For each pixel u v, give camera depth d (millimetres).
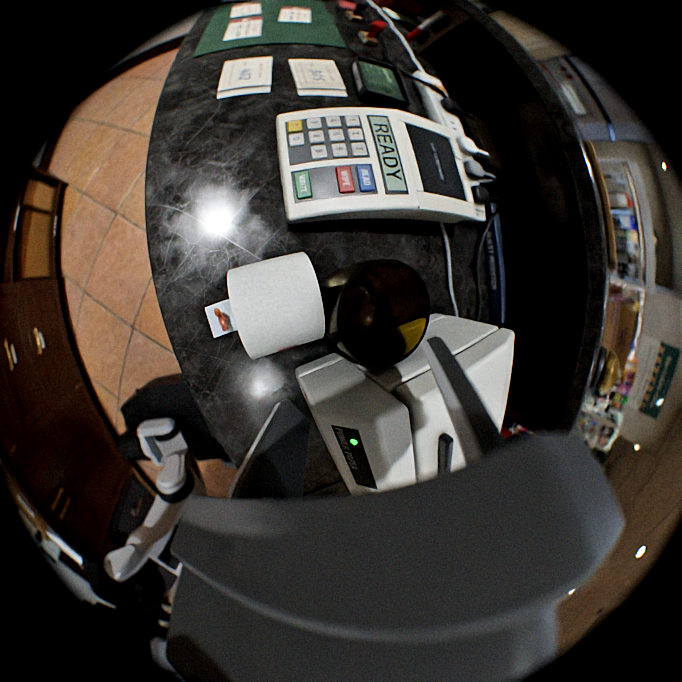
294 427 95
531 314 365
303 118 122
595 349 141
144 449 563
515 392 354
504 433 302
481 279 296
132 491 632
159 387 693
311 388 164
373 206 163
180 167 110
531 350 387
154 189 106
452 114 168
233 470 1112
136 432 573
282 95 115
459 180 179
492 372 148
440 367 63
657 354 808
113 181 373
